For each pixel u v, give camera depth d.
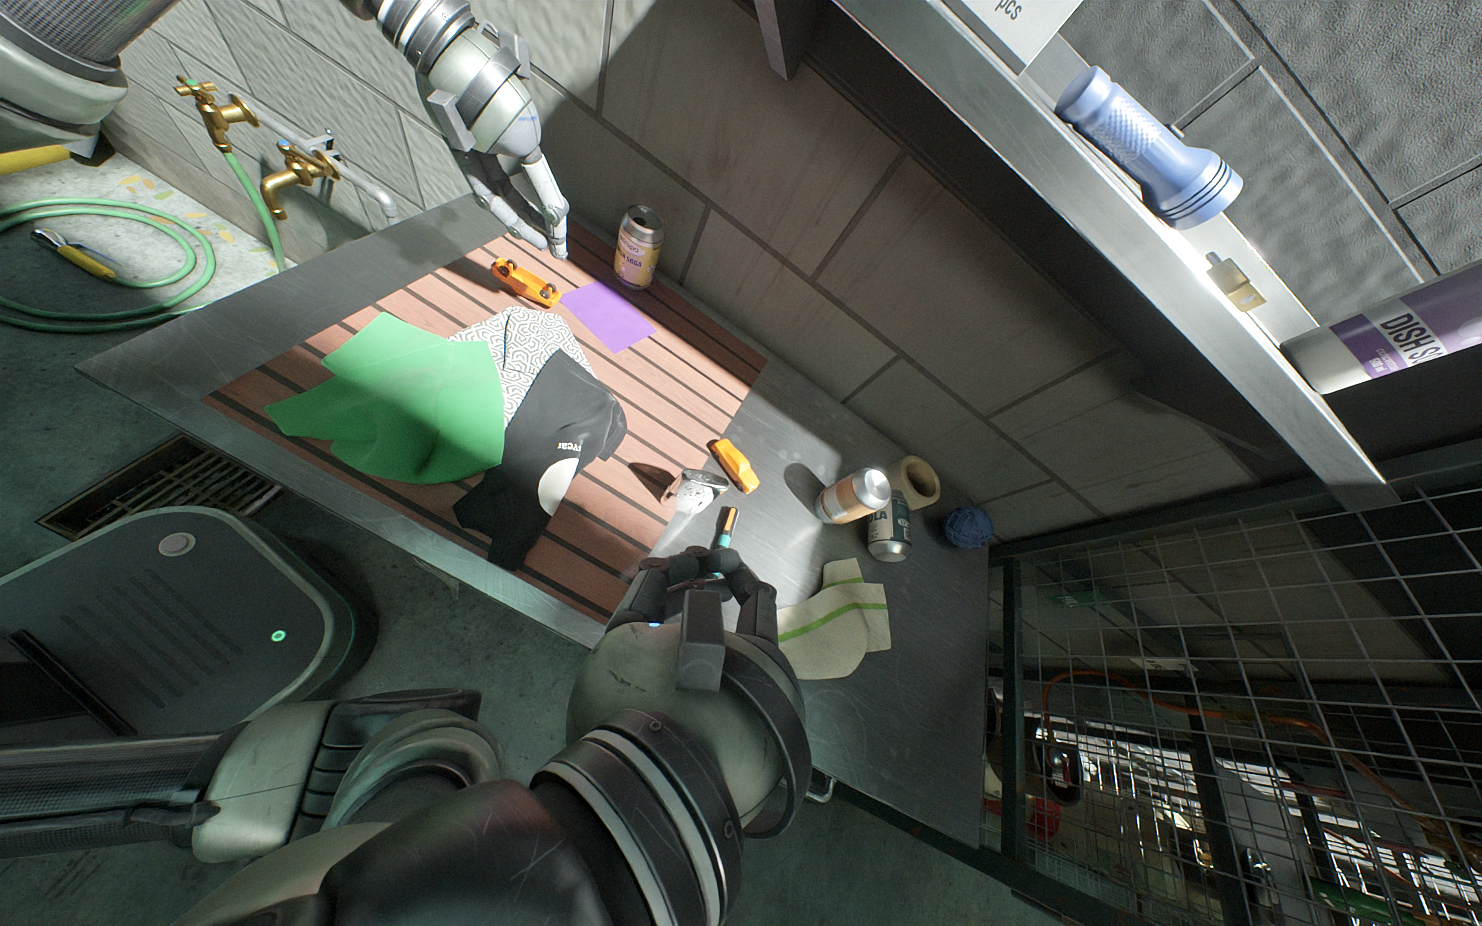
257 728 0.247
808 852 1.159
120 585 0.637
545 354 0.498
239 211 1.089
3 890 0.602
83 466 0.834
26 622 0.578
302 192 0.909
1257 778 1.277
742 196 0.536
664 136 0.516
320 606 0.738
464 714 0.298
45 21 0.193
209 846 0.219
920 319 0.569
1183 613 0.816
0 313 0.864
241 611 0.689
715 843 0.086
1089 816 1.383
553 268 0.575
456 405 0.421
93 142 1.014
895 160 0.440
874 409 0.735
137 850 0.677
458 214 0.542
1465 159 0.283
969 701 0.587
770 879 1.089
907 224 0.484
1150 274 0.273
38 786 0.205
